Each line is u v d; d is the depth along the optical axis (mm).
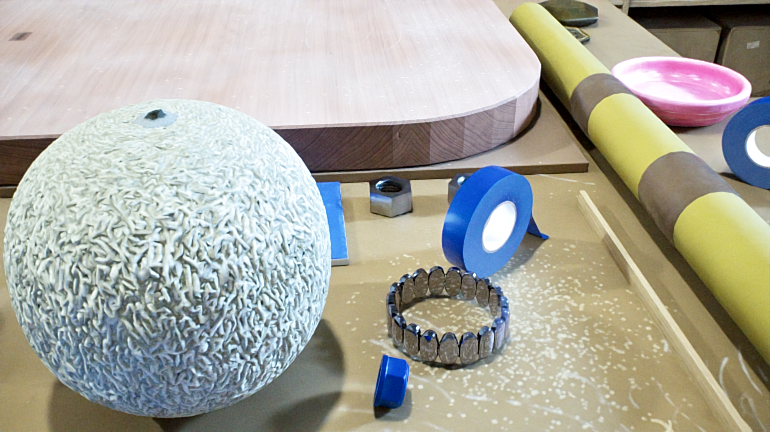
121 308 288
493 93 602
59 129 543
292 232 317
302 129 549
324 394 378
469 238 431
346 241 502
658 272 470
